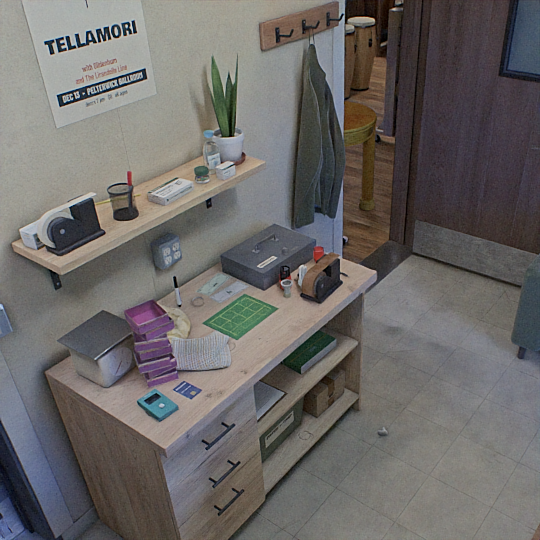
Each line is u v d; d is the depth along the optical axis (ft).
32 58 5.779
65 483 8.043
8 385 6.787
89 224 6.201
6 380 6.744
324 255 8.267
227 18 7.519
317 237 10.940
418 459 9.615
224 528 7.960
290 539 8.523
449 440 9.916
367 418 10.311
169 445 6.186
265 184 9.234
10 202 6.096
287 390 8.693
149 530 7.705
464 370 11.234
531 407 10.483
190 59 7.280
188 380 6.929
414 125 12.962
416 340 11.925
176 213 6.868
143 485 7.025
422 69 12.239
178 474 6.713
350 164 18.536
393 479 9.315
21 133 5.944
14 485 7.876
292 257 8.538
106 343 6.642
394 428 10.130
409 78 12.498
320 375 8.934
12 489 7.974
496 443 9.859
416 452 9.726
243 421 7.421
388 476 9.360
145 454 6.520
